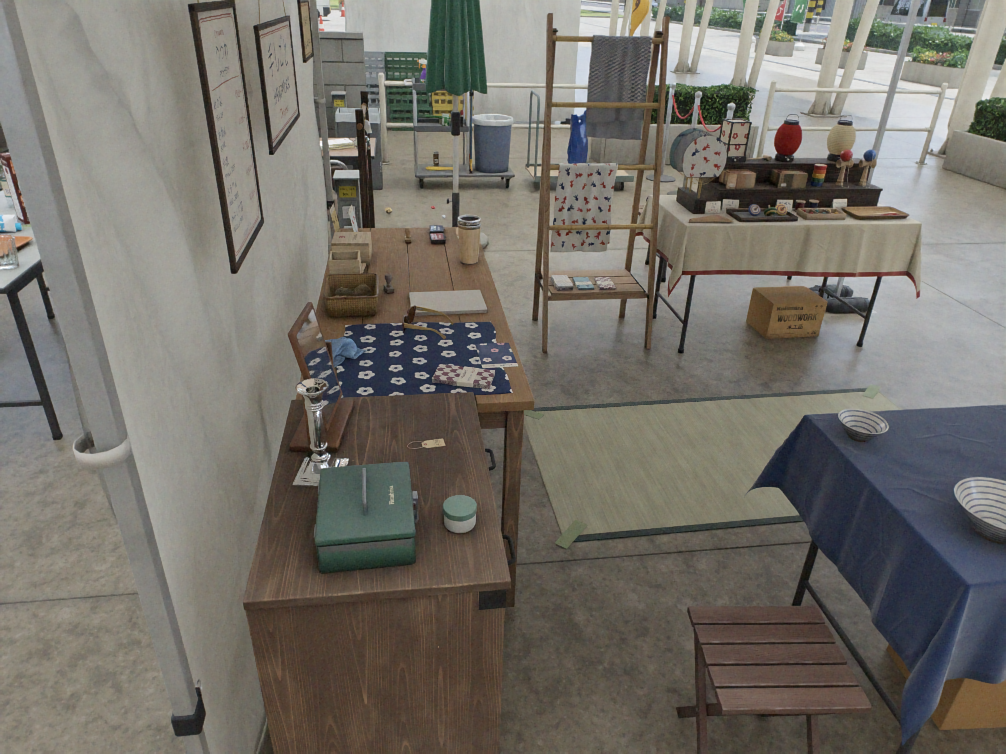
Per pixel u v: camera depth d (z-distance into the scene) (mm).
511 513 2010
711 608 1675
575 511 2592
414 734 1345
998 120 7496
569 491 2694
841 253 3552
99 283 918
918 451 1744
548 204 3502
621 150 7721
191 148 1397
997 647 1422
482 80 4638
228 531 1572
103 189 1044
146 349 1109
